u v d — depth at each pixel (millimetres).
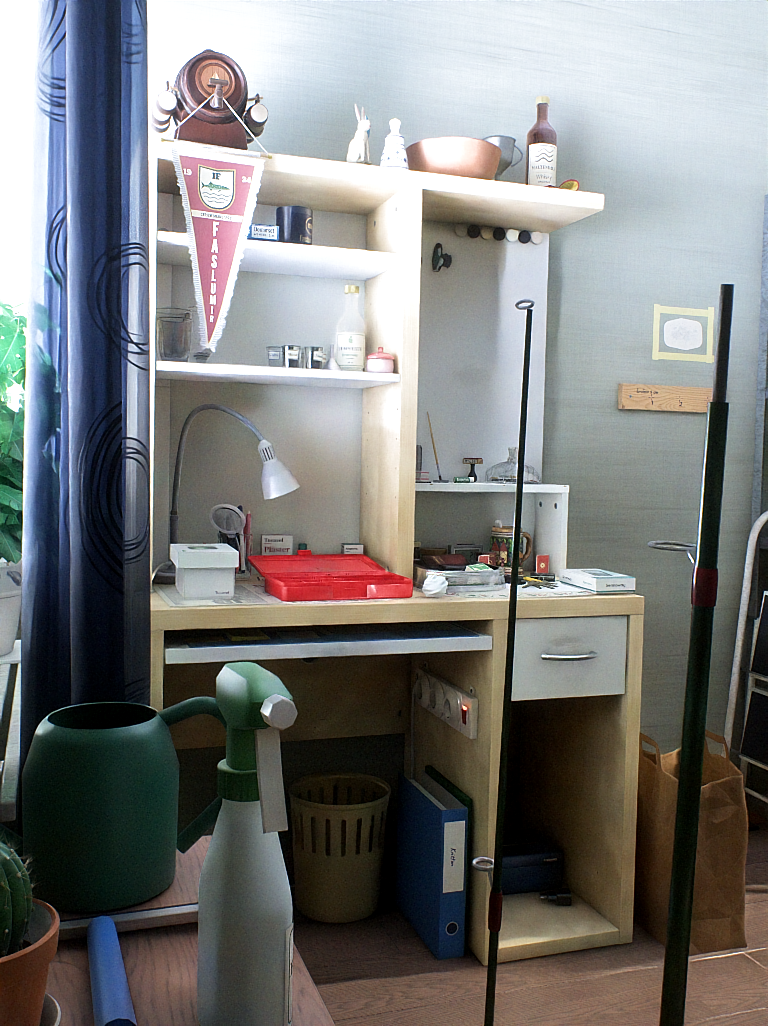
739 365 2799
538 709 2493
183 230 2252
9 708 2215
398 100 2436
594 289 2638
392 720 2444
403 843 2259
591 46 2599
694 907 2110
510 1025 1827
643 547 2727
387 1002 1894
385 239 2252
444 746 2244
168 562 2174
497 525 2452
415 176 2131
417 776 2405
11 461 1351
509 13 2519
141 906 698
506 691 366
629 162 2653
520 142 2547
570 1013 1871
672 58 2679
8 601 1385
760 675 2710
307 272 2283
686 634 2787
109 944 605
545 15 2552
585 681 2084
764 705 2699
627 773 2122
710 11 2710
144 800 694
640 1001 1919
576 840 2310
